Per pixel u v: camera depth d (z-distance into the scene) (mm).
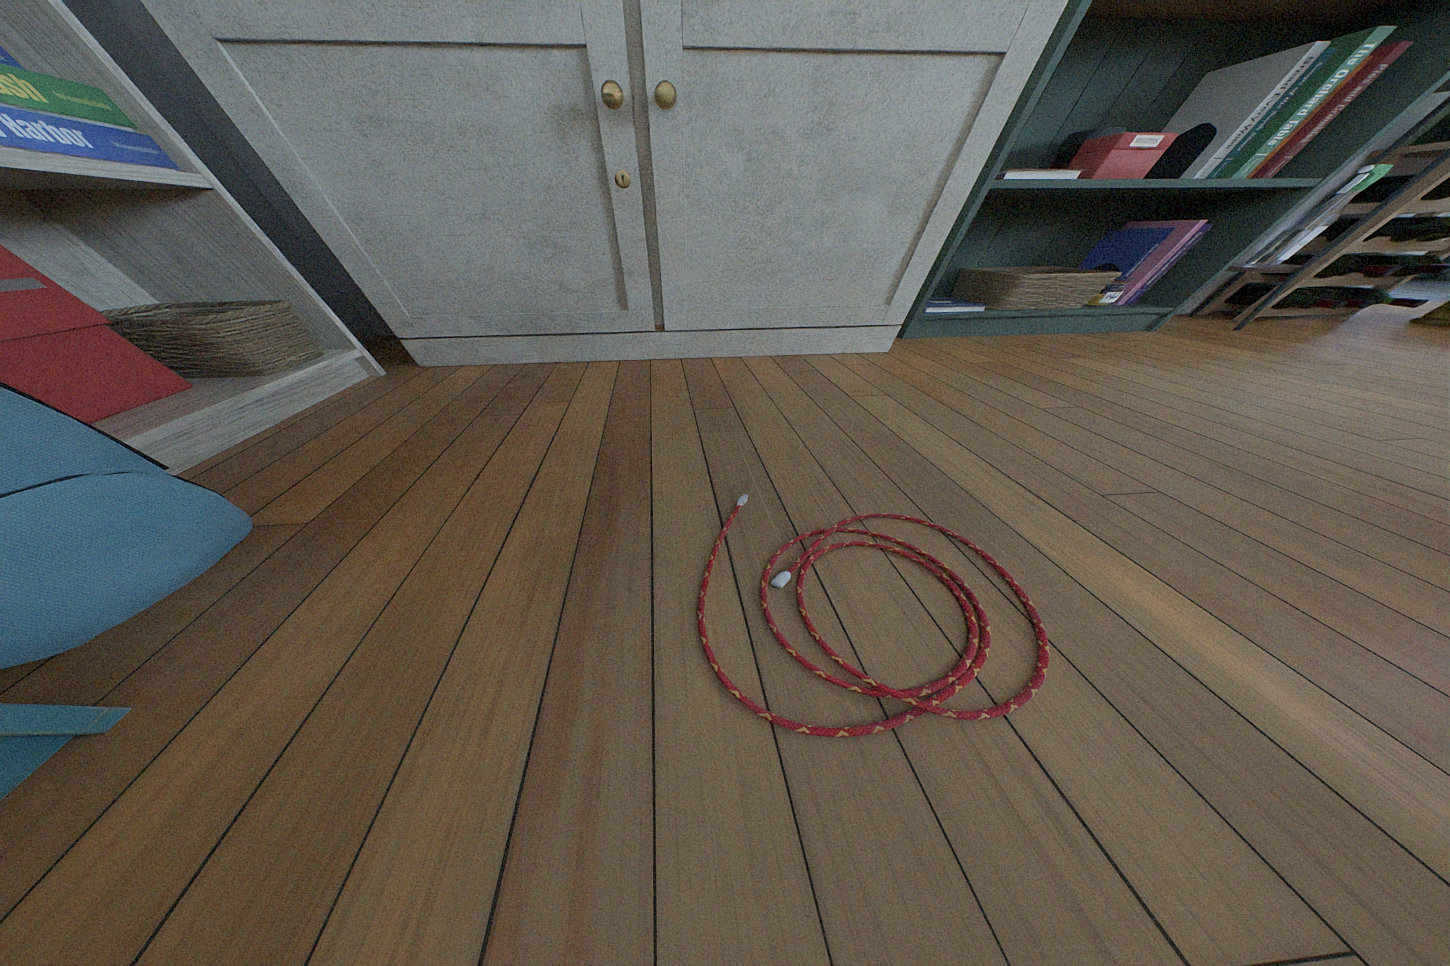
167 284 645
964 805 201
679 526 394
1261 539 369
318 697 251
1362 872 178
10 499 253
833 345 922
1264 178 840
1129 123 877
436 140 557
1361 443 529
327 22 457
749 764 217
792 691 251
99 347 482
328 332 739
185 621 302
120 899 175
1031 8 489
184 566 334
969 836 190
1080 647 276
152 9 440
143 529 309
